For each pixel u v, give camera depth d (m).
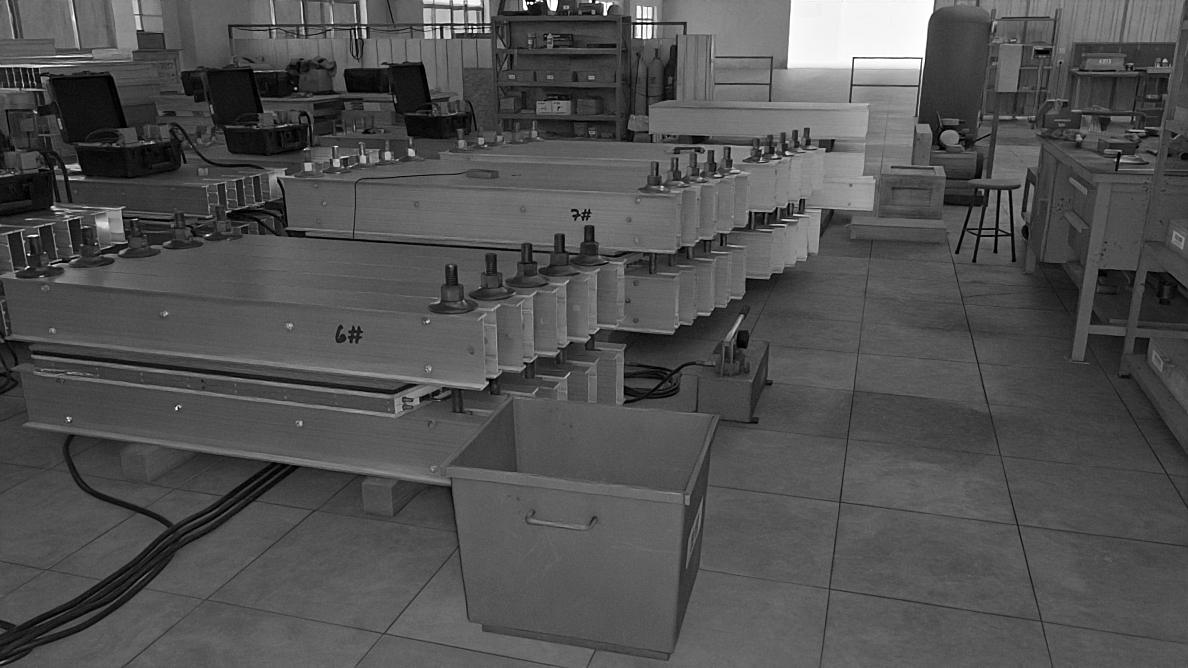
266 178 5.977
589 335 3.325
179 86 12.614
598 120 12.770
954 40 8.682
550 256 3.101
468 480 2.097
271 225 6.053
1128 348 3.952
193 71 9.560
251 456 2.983
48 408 3.214
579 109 12.342
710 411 3.509
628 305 4.230
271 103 9.397
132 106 9.841
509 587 2.168
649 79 12.281
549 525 2.020
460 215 4.339
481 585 2.186
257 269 3.169
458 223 4.353
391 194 4.408
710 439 2.224
